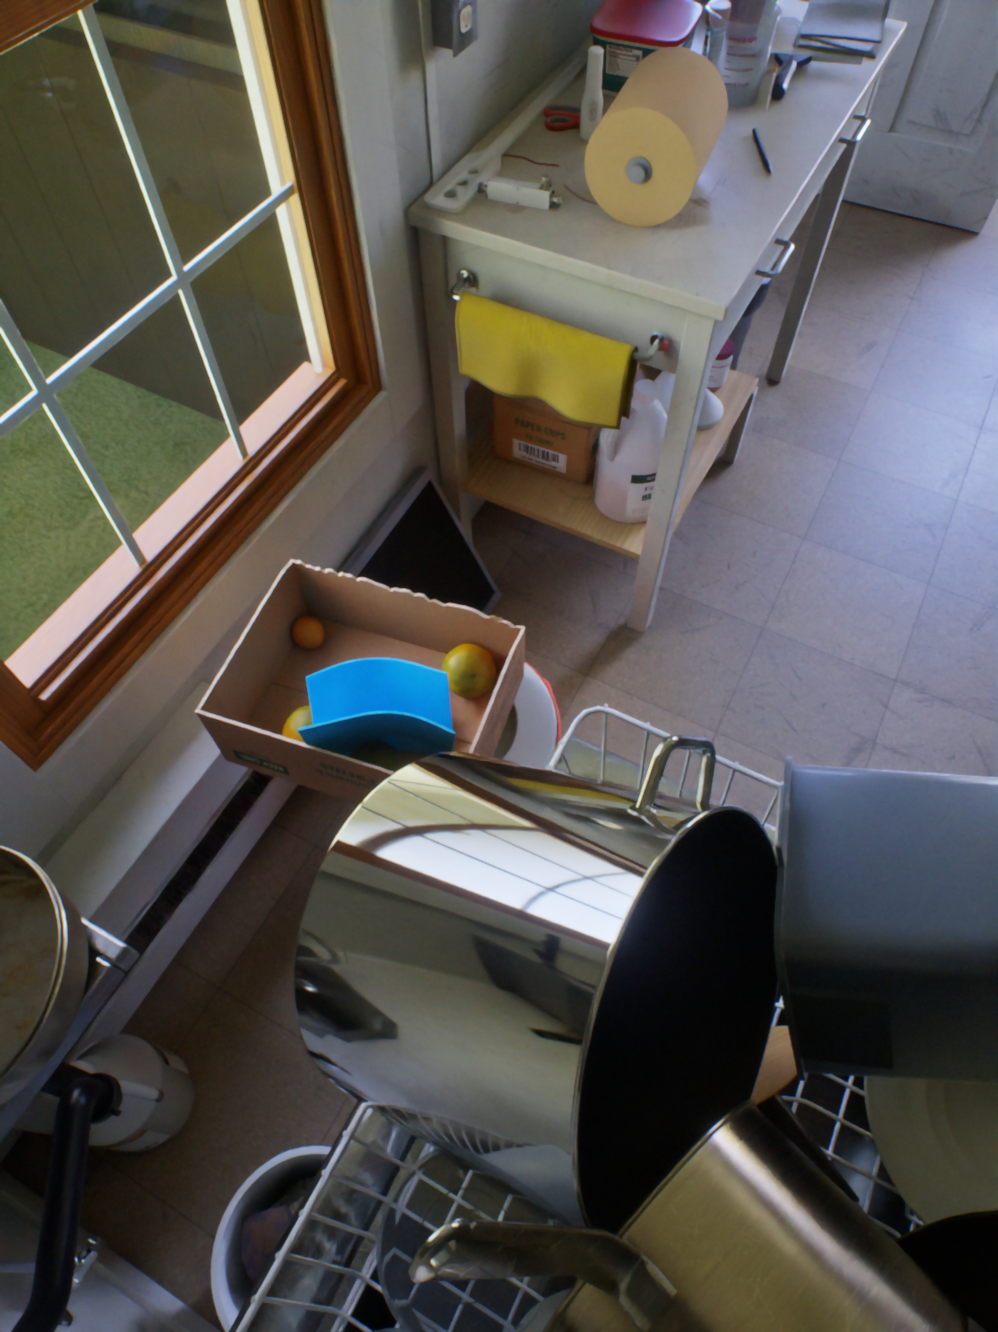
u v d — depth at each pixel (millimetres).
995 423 2337
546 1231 307
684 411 1432
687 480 1887
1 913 765
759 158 1452
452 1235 255
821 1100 937
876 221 2857
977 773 1779
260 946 1599
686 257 1301
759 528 2140
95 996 740
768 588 2040
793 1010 498
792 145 1474
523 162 1449
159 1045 1509
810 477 2232
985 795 514
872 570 2067
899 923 464
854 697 1878
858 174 2827
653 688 1894
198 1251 1348
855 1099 928
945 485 2215
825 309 2607
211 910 1636
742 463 2261
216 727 1151
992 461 2260
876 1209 866
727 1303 358
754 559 2087
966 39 2441
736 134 1494
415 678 1156
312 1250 575
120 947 752
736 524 2148
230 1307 1136
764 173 1426
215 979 1568
